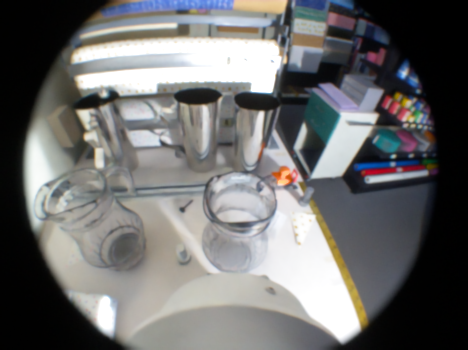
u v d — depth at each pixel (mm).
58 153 508
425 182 1846
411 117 1207
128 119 576
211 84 543
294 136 2418
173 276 373
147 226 452
